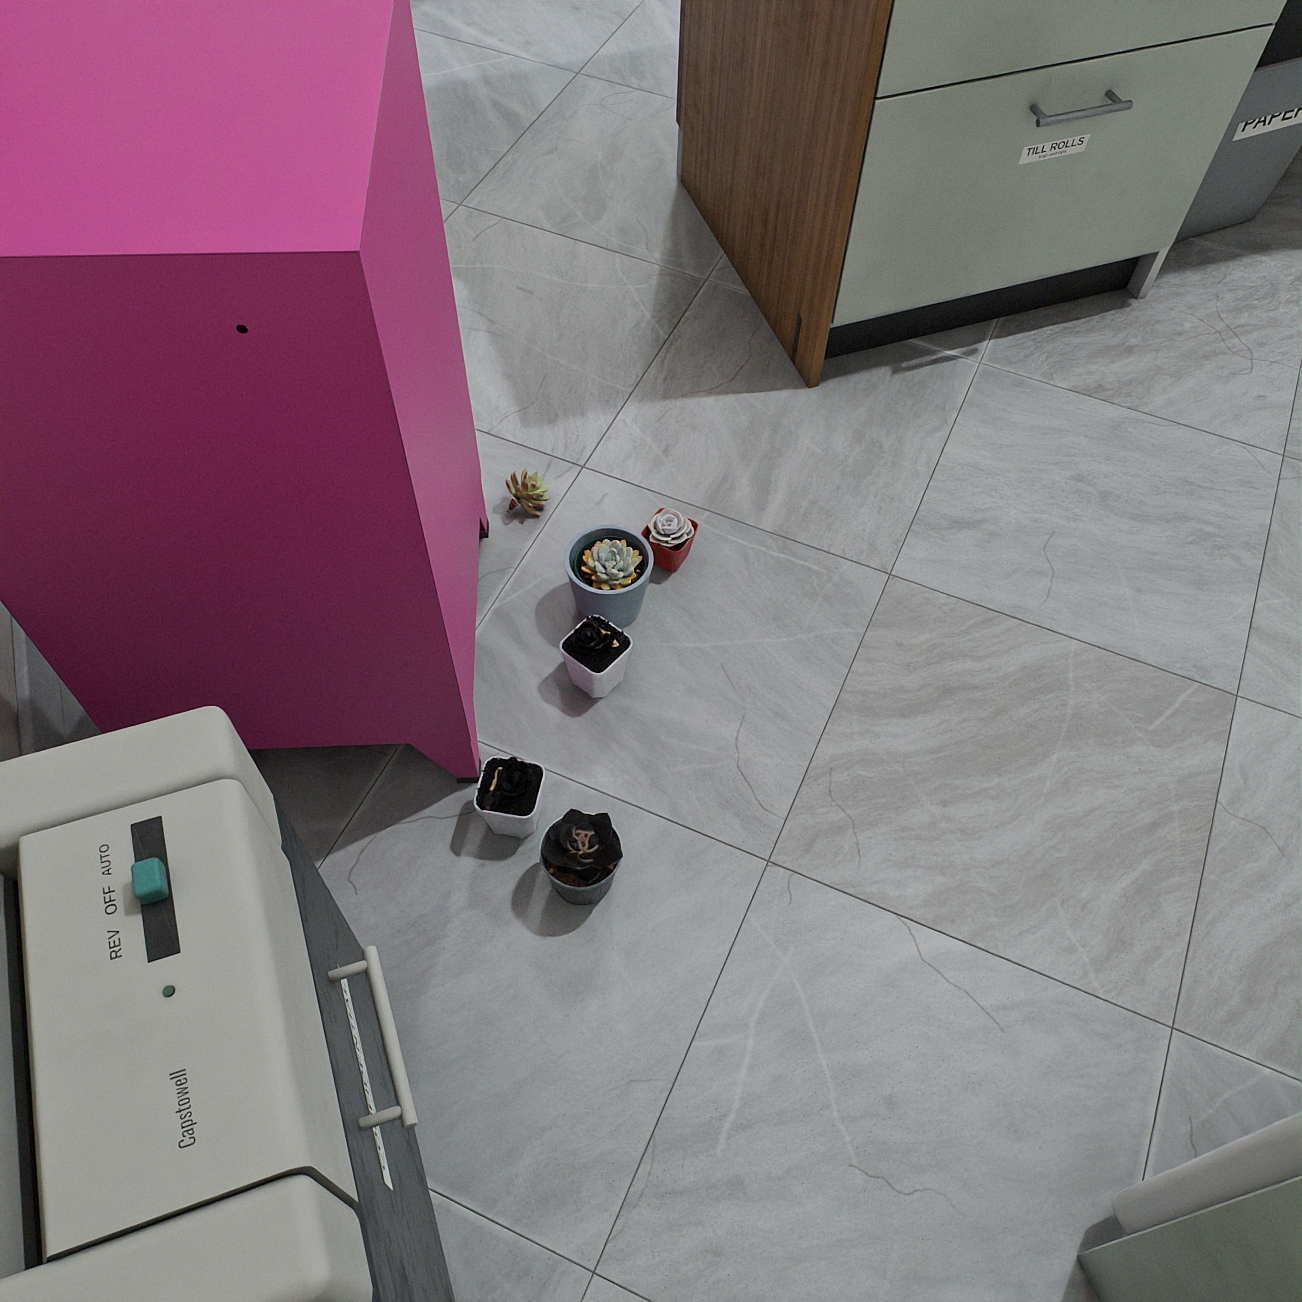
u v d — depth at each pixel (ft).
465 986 3.909
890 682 4.630
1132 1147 3.672
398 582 3.282
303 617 3.397
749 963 3.976
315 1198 1.878
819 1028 3.858
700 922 4.054
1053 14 4.322
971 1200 3.575
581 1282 3.426
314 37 2.792
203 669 3.598
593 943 4.003
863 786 4.367
